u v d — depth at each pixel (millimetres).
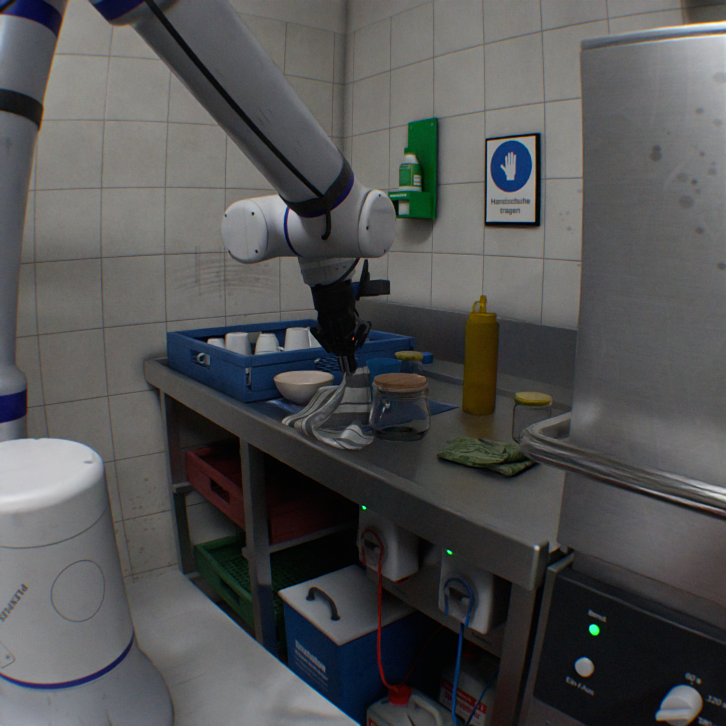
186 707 526
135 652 476
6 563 364
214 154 1719
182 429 1811
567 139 1332
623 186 528
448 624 949
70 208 1470
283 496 1554
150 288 1672
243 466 1296
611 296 557
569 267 1388
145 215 1619
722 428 478
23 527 367
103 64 1431
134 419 1703
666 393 521
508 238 1521
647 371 535
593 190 555
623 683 569
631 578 586
